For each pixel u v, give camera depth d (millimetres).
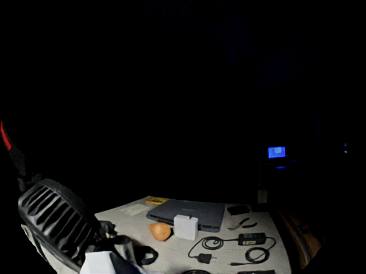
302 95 2091
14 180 417
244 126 3108
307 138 1983
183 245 308
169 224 445
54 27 437
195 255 255
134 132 3282
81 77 1780
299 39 756
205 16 959
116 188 2417
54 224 75
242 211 480
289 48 1069
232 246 269
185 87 2818
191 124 3730
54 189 116
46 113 1069
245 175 2444
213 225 382
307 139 1953
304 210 234
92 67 1670
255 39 1179
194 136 3655
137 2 697
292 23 542
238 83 2515
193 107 3771
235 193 2761
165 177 1614
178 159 5674
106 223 360
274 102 2649
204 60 1852
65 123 1435
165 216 477
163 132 4317
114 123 2664
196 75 2325
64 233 82
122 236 205
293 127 2411
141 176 3377
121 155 2804
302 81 1782
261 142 530
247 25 968
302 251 91
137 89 2765
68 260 58
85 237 107
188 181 3623
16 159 134
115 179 2550
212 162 3373
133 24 1027
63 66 1333
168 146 4480
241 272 139
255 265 160
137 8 788
